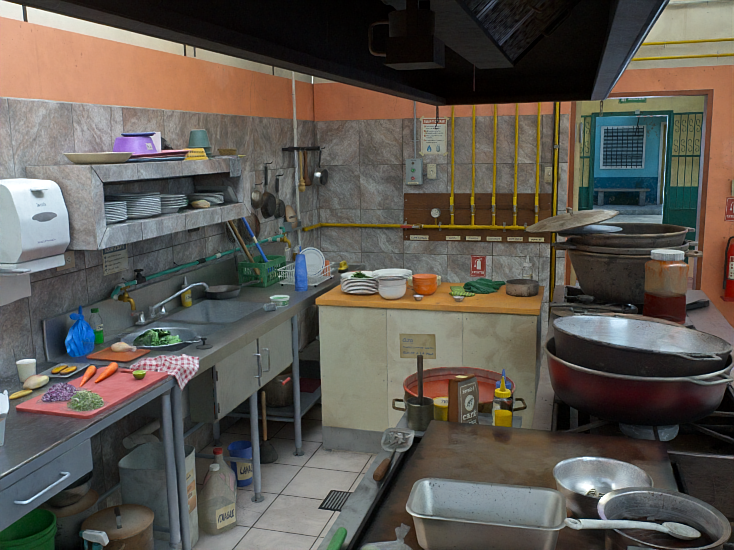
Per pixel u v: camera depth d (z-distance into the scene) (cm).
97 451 327.3
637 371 218.0
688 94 501.6
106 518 269.6
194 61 399.8
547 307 554.7
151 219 311.6
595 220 379.8
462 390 224.1
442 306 380.4
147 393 253.4
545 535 141.1
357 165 577.5
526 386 376.3
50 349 293.3
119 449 343.3
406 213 571.8
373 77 217.8
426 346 387.8
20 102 275.6
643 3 95.3
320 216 594.0
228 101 439.9
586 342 226.0
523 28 211.2
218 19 133.9
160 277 372.4
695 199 984.4
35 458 201.2
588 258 384.4
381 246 583.7
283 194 524.8
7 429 220.6
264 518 341.2
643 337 266.5
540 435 208.6
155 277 361.5
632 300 383.8
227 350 310.8
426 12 120.9
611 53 149.4
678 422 220.1
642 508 149.6
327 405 410.8
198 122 404.5
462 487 159.0
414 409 228.7
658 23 499.1
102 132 323.4
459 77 334.1
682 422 220.7
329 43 193.1
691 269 914.1
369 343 396.9
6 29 268.8
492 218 549.8
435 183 562.3
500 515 157.3
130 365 283.5
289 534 326.7
